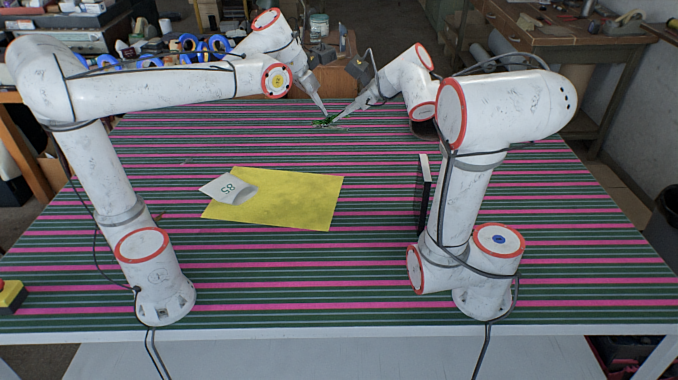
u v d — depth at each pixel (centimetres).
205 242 127.1
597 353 163.6
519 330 105.3
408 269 102.5
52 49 75.9
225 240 127.7
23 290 110.2
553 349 154.1
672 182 230.5
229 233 130.1
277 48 101.2
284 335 107.1
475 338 157.6
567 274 116.6
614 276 116.1
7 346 182.1
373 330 104.6
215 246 125.7
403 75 107.0
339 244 126.1
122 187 97.8
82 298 111.1
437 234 83.0
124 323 104.9
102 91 72.9
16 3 237.5
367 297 110.6
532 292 111.8
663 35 203.4
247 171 155.9
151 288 98.0
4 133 226.2
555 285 113.6
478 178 73.6
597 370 147.8
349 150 167.6
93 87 72.2
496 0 299.3
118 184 96.6
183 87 81.2
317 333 105.1
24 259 122.2
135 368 149.1
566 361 150.4
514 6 286.6
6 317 106.7
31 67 70.9
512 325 104.0
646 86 248.8
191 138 175.4
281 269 118.4
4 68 204.8
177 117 190.0
